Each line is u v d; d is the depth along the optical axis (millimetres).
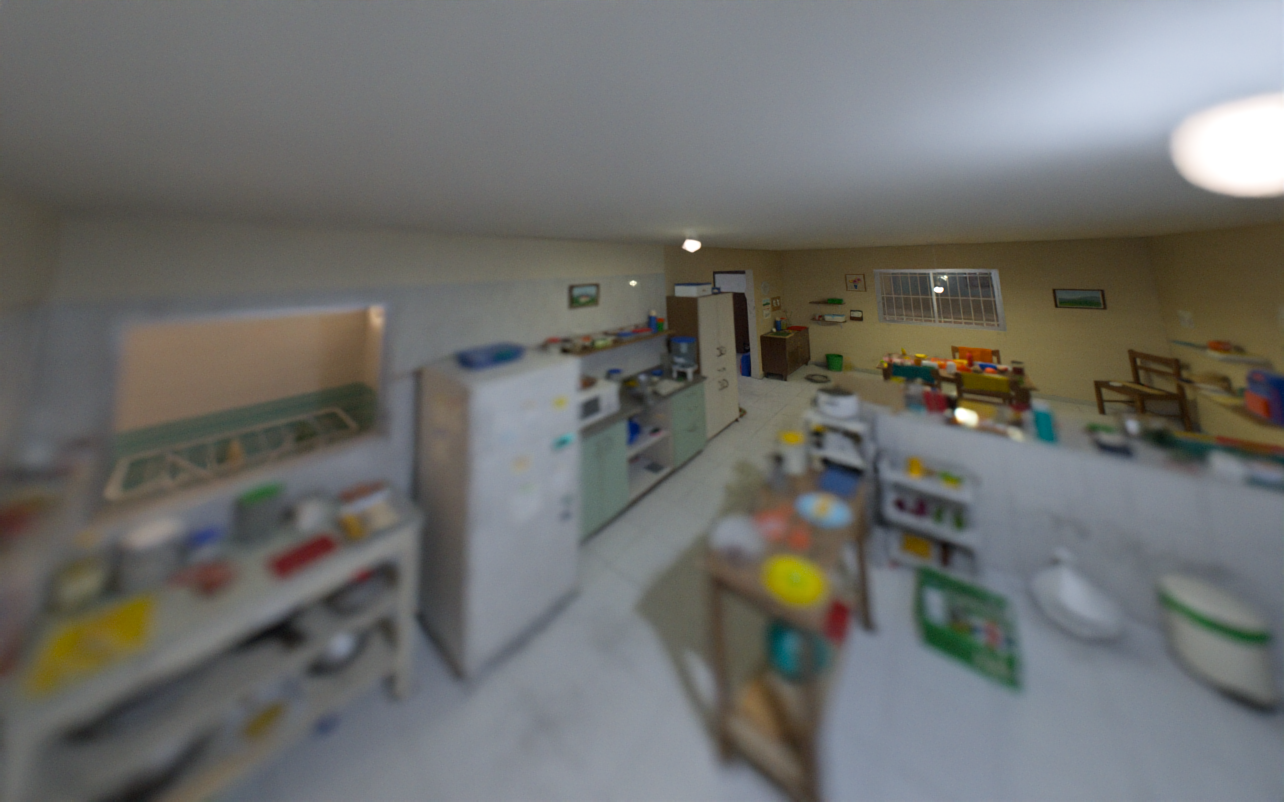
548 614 1791
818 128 571
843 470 2217
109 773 980
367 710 1414
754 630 1695
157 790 1078
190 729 1072
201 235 1471
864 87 439
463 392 1635
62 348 1219
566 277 2845
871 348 5567
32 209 1026
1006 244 4725
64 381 1216
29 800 1077
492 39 333
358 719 1387
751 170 823
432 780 1218
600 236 2606
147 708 1065
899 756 1256
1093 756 1247
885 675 1501
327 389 2677
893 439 2347
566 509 1868
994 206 1464
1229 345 2907
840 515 1539
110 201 1040
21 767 883
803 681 1108
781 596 1178
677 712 1390
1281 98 492
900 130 587
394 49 346
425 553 1750
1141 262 4040
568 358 2020
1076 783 1183
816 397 2407
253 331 2425
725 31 328
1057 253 4439
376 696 1460
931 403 2395
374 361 2669
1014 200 1321
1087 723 1335
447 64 373
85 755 1020
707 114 510
